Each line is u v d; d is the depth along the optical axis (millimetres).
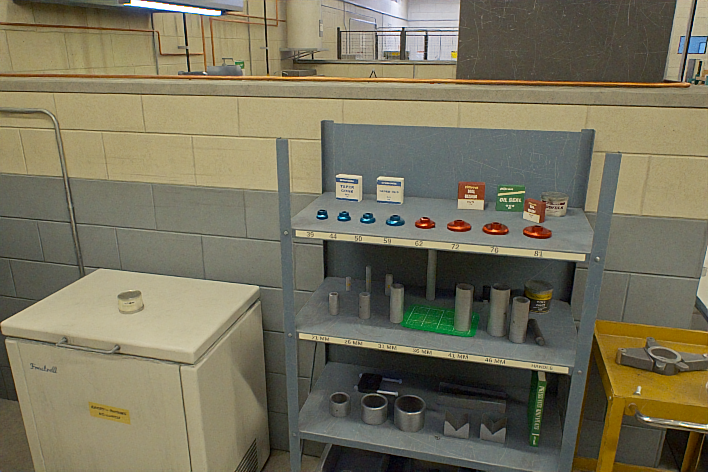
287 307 1703
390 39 12239
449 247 1515
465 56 1956
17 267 2556
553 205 1711
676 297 1862
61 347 1839
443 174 1904
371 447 1797
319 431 1846
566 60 1880
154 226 2295
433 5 13985
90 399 1875
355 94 1915
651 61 1818
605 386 1603
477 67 1958
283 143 1537
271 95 1991
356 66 6467
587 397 2057
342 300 1933
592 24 1827
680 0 12594
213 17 4740
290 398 1812
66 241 2436
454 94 1834
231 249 2237
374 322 1778
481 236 1544
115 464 1947
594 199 1828
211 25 4629
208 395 1818
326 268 2132
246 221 2180
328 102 1948
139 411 1836
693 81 6723
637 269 1865
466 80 1909
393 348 1659
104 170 2269
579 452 2137
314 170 2041
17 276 2574
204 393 1790
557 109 1770
